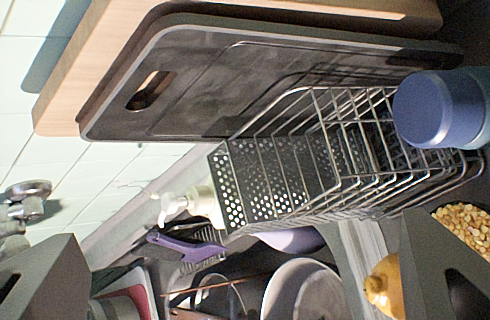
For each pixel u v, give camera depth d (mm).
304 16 563
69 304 146
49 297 134
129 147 891
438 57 640
